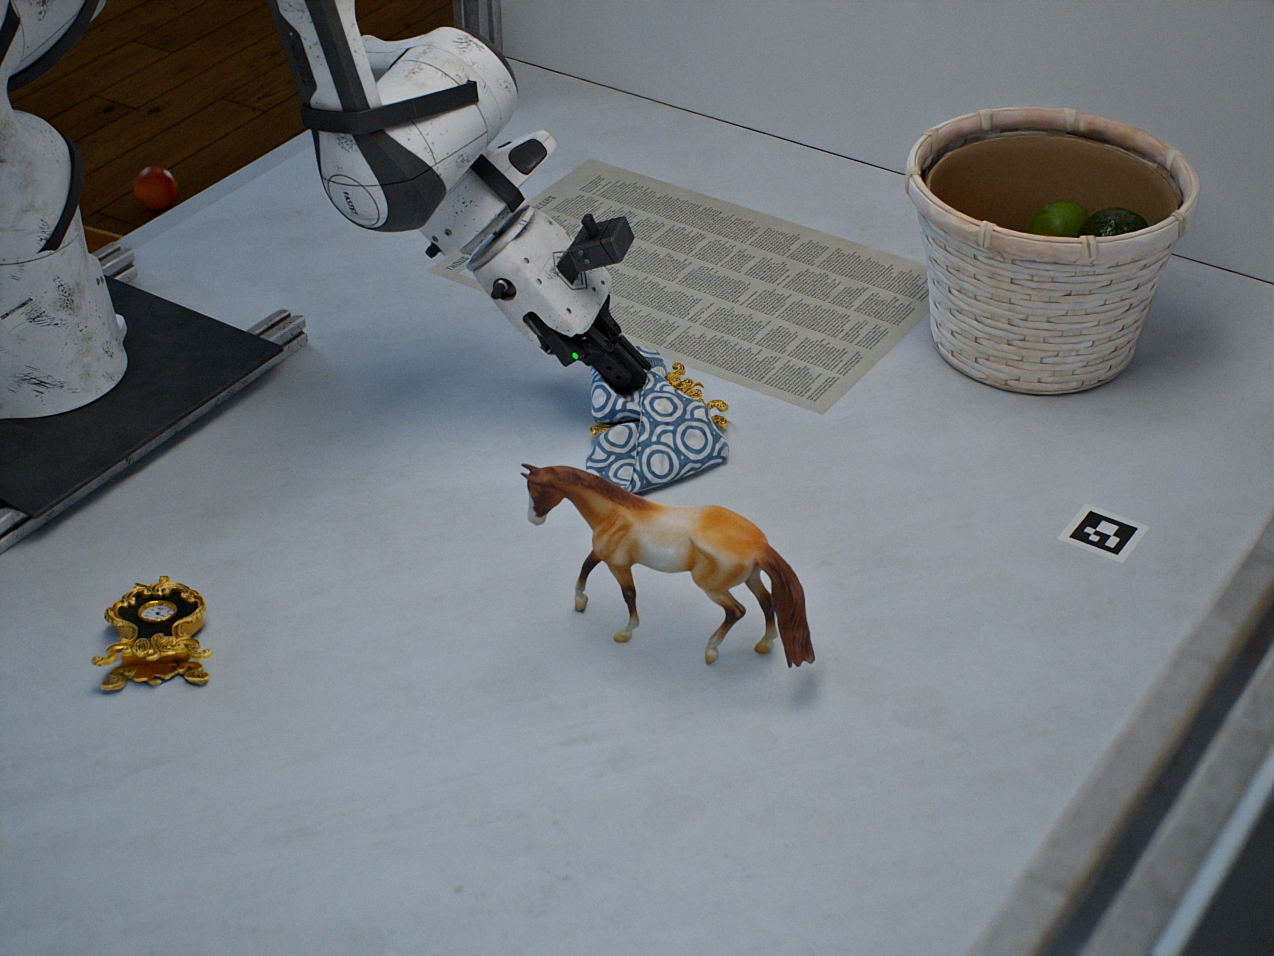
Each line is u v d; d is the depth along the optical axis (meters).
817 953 1.292
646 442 1.676
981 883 1.339
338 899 1.330
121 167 3.795
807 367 1.834
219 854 1.362
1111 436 1.747
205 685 1.496
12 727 1.461
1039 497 1.678
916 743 1.445
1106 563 1.608
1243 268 1.959
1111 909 0.544
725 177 2.124
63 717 1.469
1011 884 1.339
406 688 1.493
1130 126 1.836
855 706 1.476
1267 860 0.621
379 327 1.891
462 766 1.428
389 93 1.533
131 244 2.021
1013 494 1.681
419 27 4.295
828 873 1.347
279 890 1.336
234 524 1.651
